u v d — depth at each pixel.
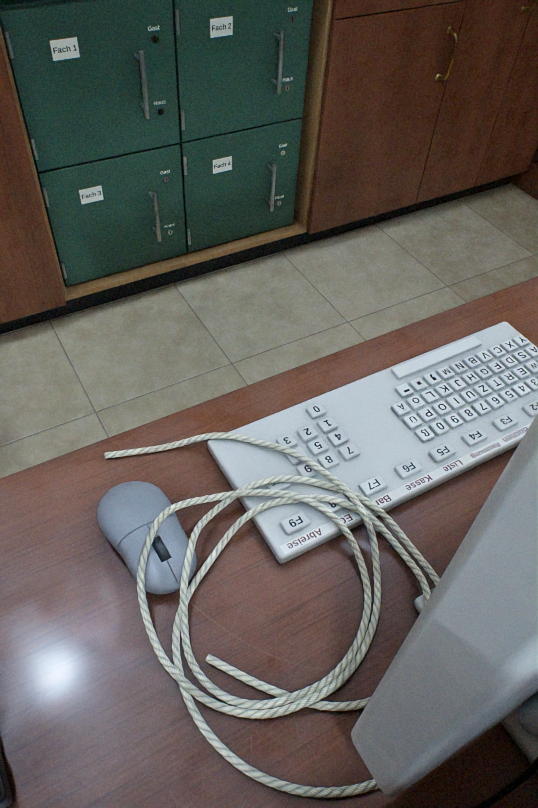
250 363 1.745
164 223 1.786
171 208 1.763
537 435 0.149
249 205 1.895
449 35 1.772
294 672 0.474
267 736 0.444
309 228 2.027
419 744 0.279
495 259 2.134
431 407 0.639
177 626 0.487
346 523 0.544
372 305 1.939
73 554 0.531
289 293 1.960
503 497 0.167
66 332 1.795
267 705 0.449
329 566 0.534
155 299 1.911
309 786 0.421
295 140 1.816
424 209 2.329
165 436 0.620
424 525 0.565
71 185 1.569
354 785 0.421
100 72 1.420
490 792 0.427
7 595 0.504
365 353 0.713
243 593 0.514
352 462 0.589
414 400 0.639
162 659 0.466
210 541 0.545
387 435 0.613
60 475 0.583
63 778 0.421
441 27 1.740
